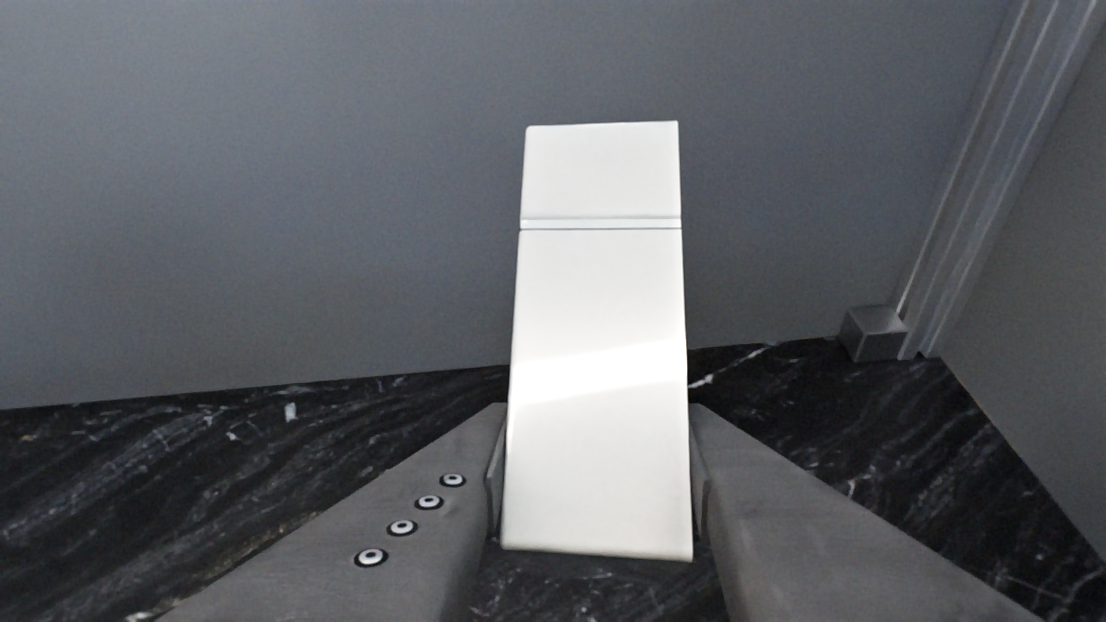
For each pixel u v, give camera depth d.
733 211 0.569
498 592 0.485
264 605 0.090
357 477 0.559
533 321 0.152
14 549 0.518
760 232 0.585
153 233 0.527
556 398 0.145
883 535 0.102
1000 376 0.576
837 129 0.532
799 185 0.560
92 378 0.610
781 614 0.087
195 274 0.553
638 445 0.140
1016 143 0.519
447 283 0.585
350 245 0.551
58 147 0.478
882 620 0.084
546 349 0.149
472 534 0.112
